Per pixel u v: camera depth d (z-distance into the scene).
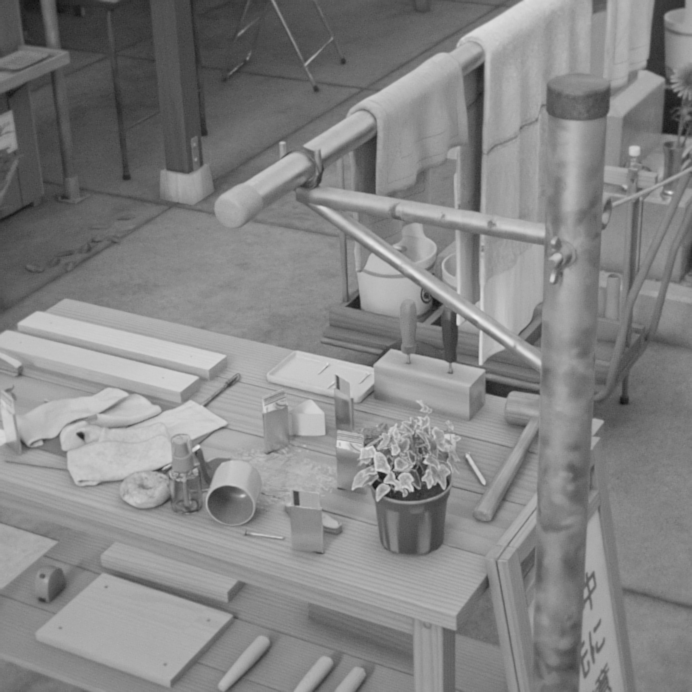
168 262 5.214
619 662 2.703
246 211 1.313
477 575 2.289
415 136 1.586
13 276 5.156
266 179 1.350
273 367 2.902
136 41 7.650
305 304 4.882
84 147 6.278
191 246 5.329
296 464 2.587
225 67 6.917
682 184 3.534
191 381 2.814
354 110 1.511
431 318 4.214
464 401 2.682
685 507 3.777
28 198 5.652
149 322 3.094
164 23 5.405
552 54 1.886
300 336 4.682
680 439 4.065
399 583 2.278
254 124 6.459
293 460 2.600
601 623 2.618
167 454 2.599
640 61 2.175
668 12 5.703
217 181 5.880
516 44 1.766
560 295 1.309
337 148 1.440
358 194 1.394
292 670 2.877
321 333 4.695
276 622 3.008
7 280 5.129
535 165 1.887
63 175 5.997
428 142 1.602
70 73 7.215
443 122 1.613
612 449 4.032
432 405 2.721
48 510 2.626
